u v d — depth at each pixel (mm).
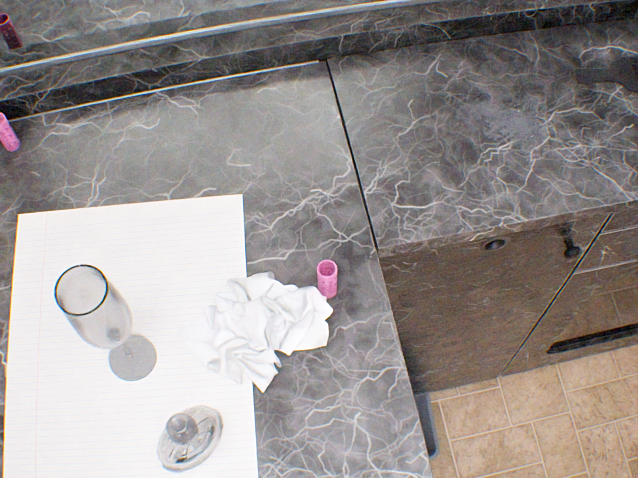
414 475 848
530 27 1110
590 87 1069
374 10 1074
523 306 1308
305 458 859
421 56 1094
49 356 914
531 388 1843
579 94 1064
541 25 1110
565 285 1255
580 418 1807
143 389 896
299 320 893
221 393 893
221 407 885
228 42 1053
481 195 996
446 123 1044
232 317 893
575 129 1038
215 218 989
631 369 1855
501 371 1702
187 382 899
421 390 1702
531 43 1104
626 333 1682
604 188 998
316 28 1061
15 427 876
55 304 943
